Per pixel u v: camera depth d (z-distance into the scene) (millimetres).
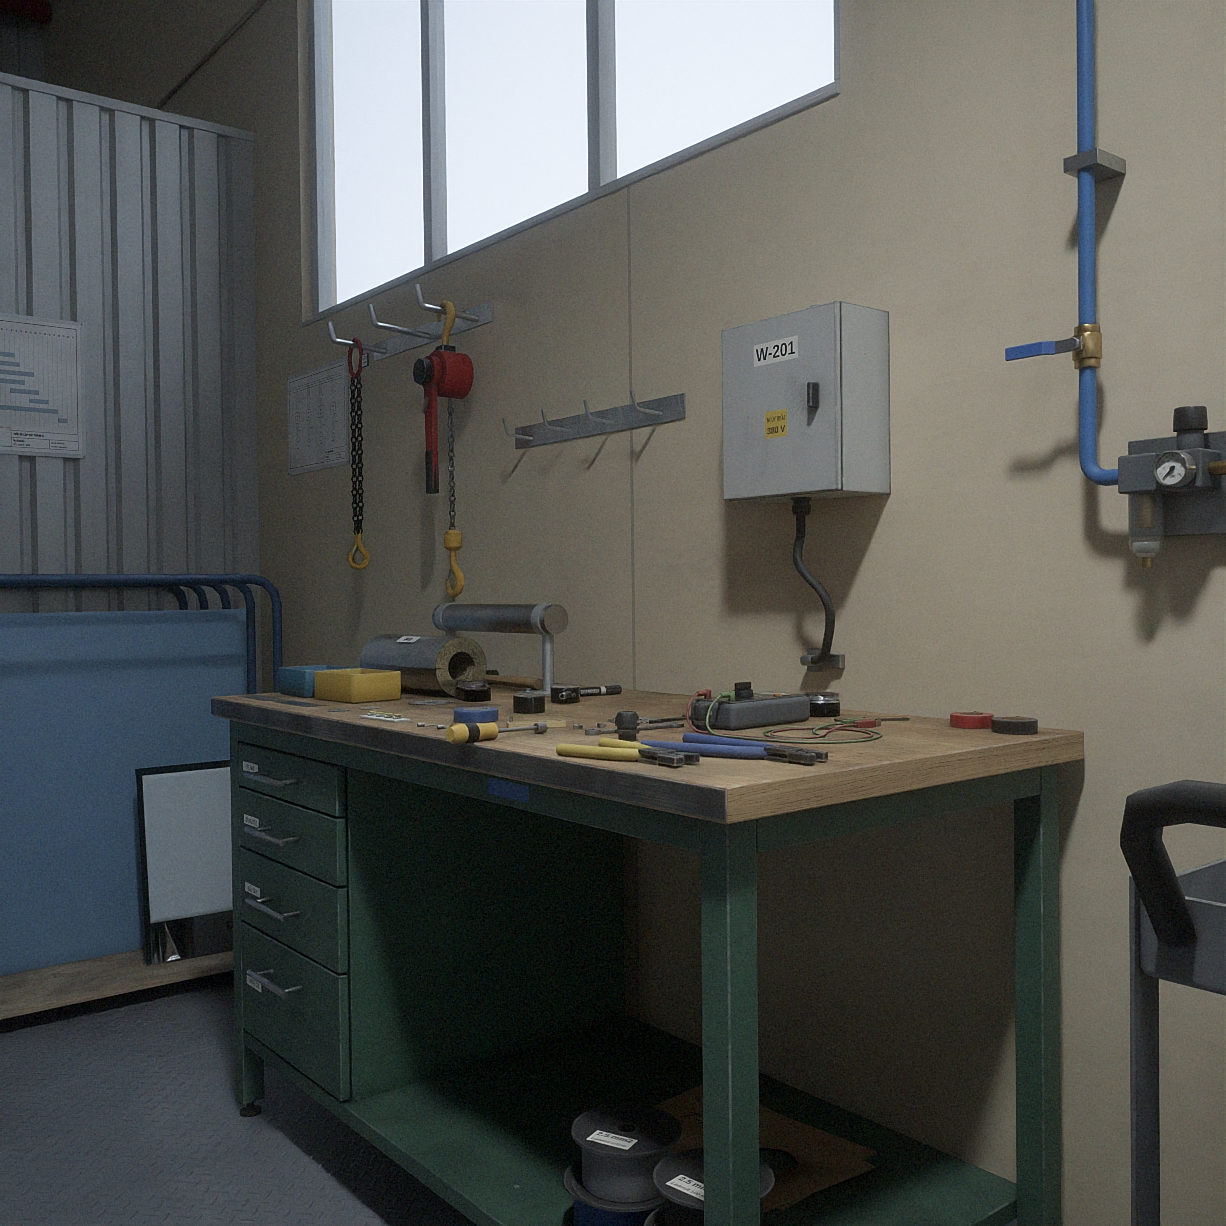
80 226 3680
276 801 2219
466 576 2993
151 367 3836
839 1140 1866
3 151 3544
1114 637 1650
